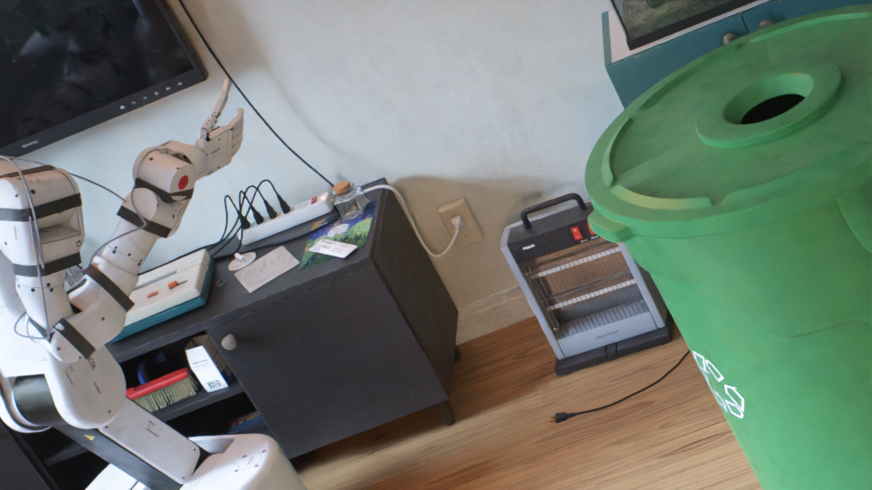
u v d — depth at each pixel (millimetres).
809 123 2974
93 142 4380
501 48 4319
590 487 3920
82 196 4449
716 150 3025
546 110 4406
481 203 4521
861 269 2893
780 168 2880
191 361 4243
